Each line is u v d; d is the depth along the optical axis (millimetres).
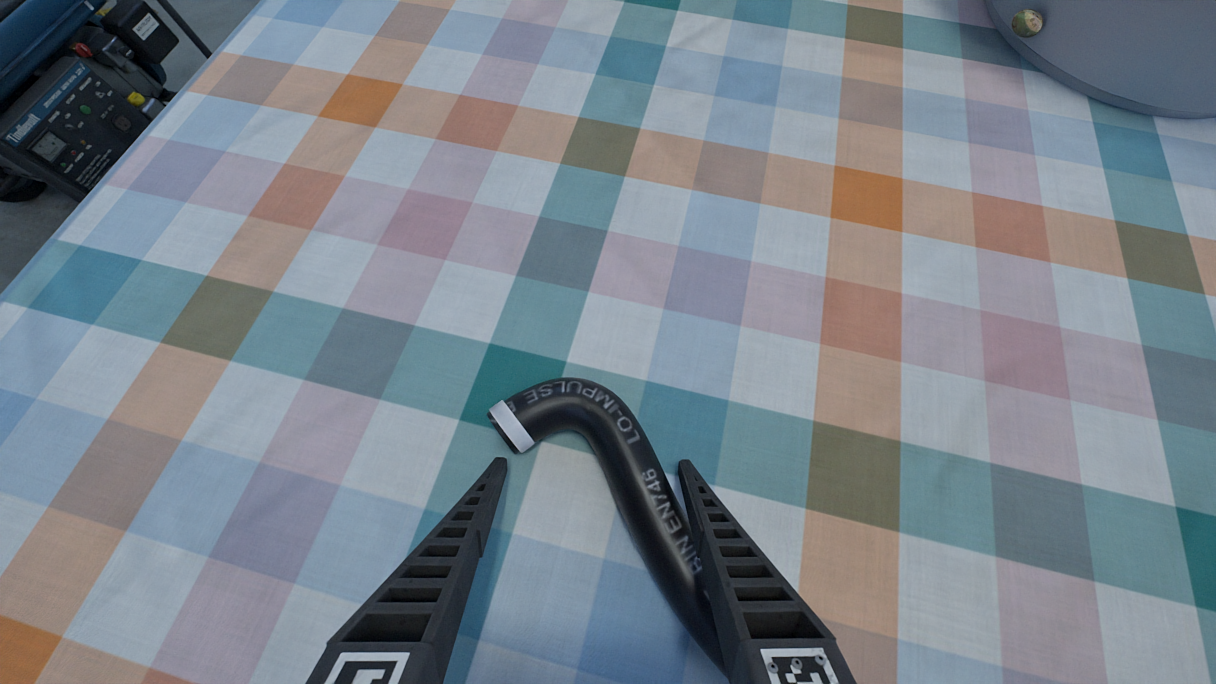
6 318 235
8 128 972
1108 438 214
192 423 214
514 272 247
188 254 251
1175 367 228
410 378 224
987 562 193
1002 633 183
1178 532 198
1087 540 197
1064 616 185
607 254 252
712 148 283
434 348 230
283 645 180
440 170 275
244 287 243
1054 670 178
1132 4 257
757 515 200
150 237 255
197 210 262
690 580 168
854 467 208
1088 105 301
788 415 218
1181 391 223
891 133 289
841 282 246
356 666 103
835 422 216
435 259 250
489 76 307
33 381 222
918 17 335
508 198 267
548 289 243
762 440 213
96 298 240
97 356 227
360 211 263
